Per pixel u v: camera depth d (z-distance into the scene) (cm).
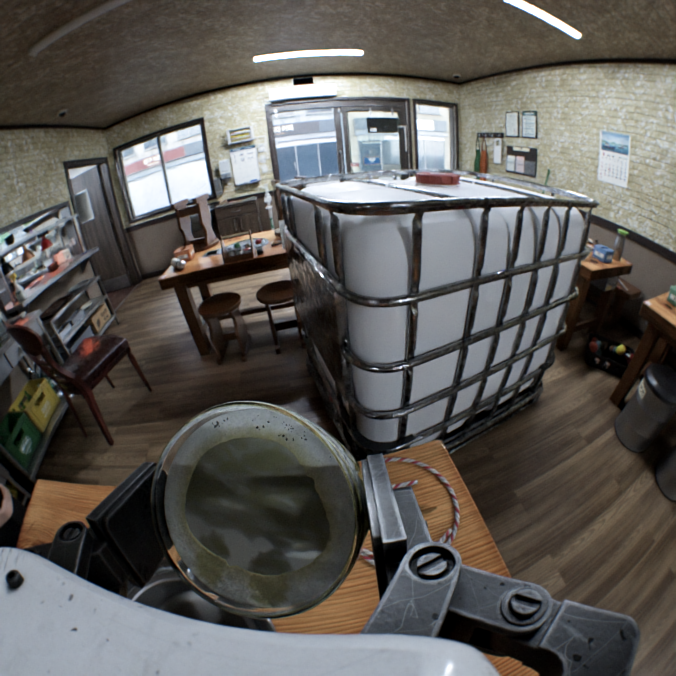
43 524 34.5
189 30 114.2
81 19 43.3
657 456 87.6
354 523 7.2
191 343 230.5
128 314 295.1
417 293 68.0
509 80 234.8
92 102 159.0
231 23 123.1
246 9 108.1
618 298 174.5
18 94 64.0
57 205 188.6
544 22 92.7
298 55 212.0
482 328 89.5
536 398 141.6
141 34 92.6
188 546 7.0
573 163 205.3
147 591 31.5
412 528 5.9
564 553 71.8
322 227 80.6
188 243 214.6
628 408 105.9
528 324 101.6
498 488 108.3
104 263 348.2
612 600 42.1
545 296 97.6
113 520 5.3
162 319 273.5
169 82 203.3
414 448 59.5
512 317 94.0
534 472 110.1
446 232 67.5
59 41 49.0
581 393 143.6
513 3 80.5
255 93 296.0
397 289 69.2
